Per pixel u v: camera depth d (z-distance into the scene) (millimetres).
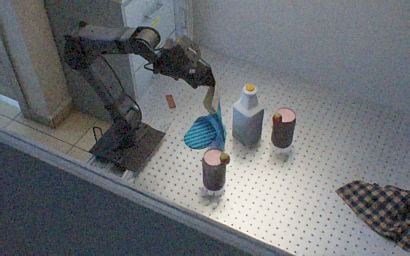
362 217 1525
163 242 753
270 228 1504
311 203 1564
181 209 699
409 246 1460
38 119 2999
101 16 2408
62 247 988
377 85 1810
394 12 1594
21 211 959
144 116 1823
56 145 2899
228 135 1759
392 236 1459
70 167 750
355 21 1680
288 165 1667
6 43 2623
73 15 2501
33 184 840
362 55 1756
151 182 1630
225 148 1718
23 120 3036
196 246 710
